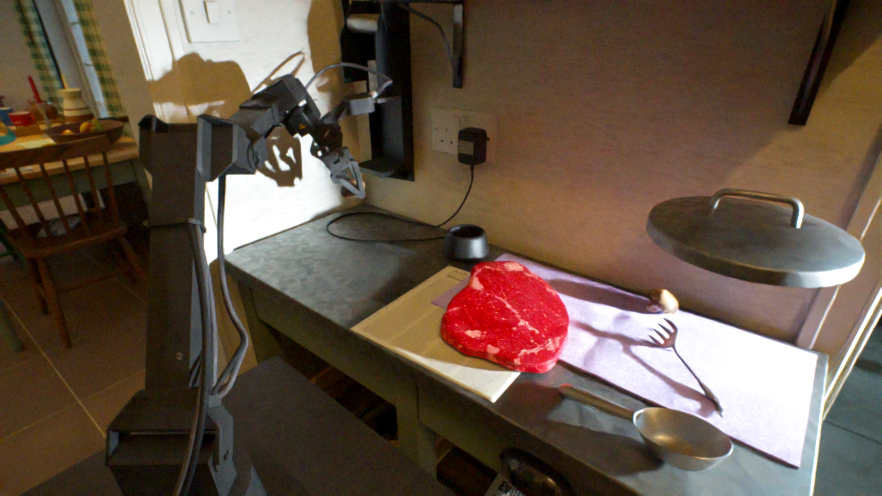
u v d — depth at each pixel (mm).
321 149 791
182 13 715
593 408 516
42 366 1946
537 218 838
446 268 823
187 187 433
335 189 1053
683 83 616
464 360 603
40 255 1901
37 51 4033
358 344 660
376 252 879
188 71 729
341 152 757
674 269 716
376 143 1008
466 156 833
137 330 2167
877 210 531
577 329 655
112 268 2699
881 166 511
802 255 432
